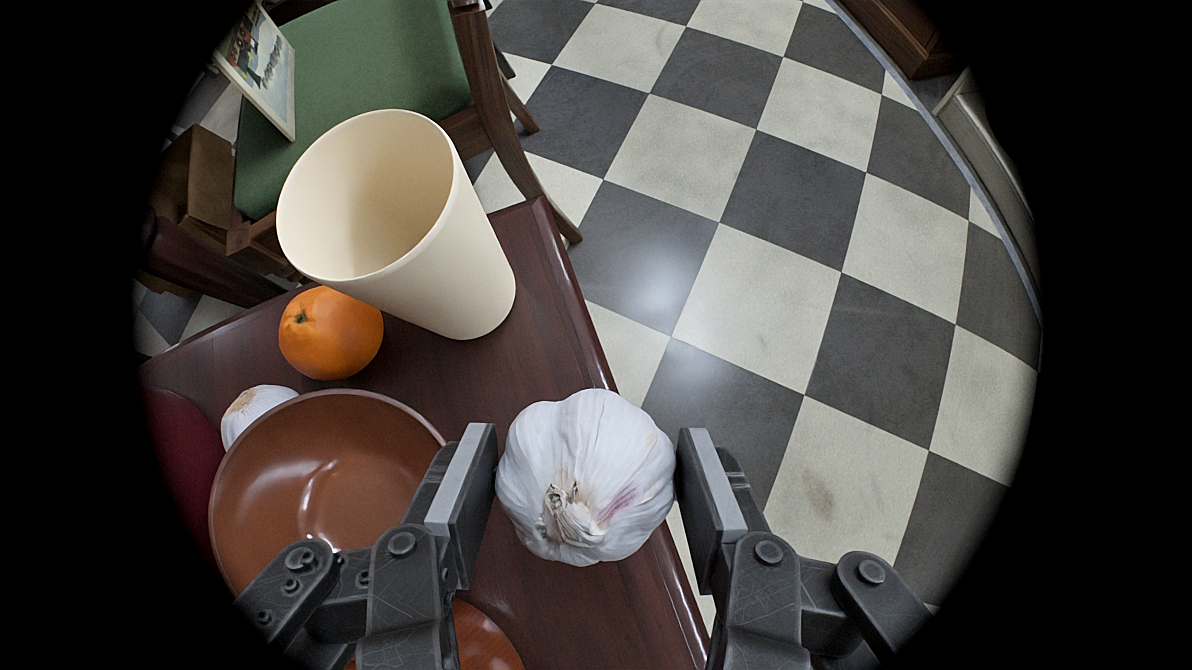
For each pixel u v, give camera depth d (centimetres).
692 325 86.9
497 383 23.6
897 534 71.7
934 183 92.8
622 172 99.0
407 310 16.6
